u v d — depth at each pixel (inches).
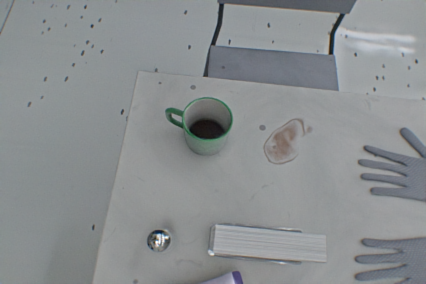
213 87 24.34
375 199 21.89
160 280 19.33
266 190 21.70
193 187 21.49
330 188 21.99
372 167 22.71
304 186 21.94
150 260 19.71
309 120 23.78
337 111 24.18
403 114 24.40
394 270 19.96
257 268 19.88
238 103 23.97
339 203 21.65
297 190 21.81
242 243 15.60
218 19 38.23
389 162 22.92
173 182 21.54
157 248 16.90
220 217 20.88
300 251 15.62
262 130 23.28
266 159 22.50
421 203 21.96
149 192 21.21
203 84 24.39
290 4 35.48
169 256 19.85
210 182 21.68
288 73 38.90
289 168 22.35
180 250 20.01
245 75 38.43
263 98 24.24
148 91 23.91
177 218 20.71
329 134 23.46
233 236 15.70
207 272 19.64
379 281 20.00
